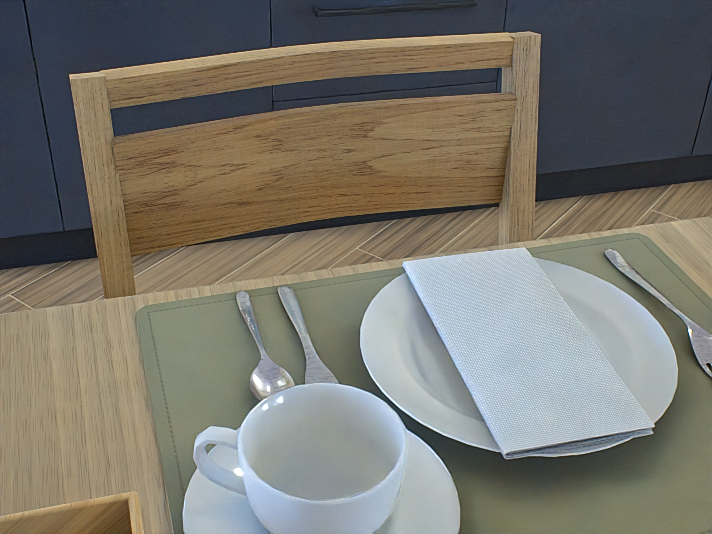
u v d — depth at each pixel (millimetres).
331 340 652
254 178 919
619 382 582
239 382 613
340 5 1842
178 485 539
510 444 535
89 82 820
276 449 519
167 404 594
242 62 866
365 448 522
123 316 674
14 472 548
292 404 513
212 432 484
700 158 2388
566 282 687
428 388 597
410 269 679
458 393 600
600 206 2306
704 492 545
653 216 2273
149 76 837
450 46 917
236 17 1798
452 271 678
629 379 604
